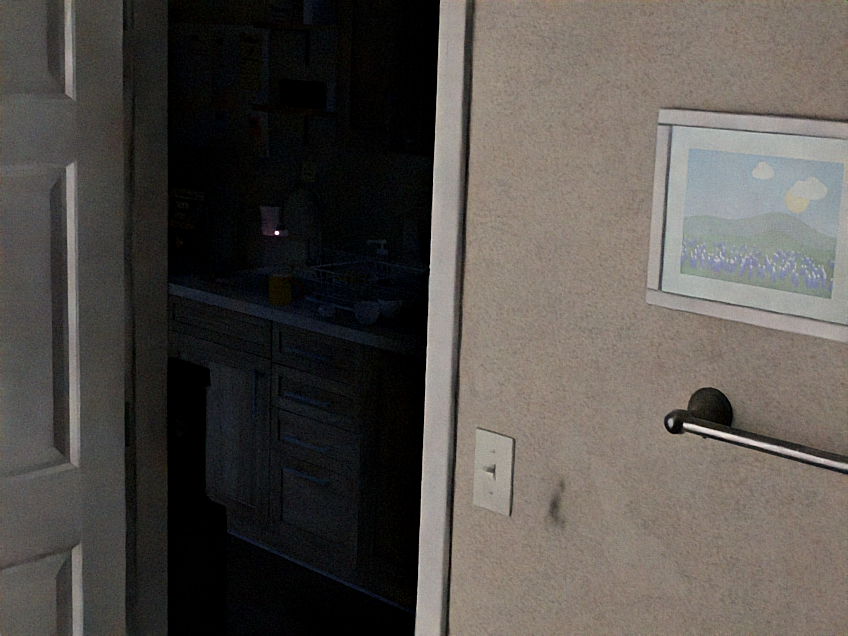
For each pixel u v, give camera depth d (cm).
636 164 171.4
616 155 173.3
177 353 502.9
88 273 246.7
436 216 195.4
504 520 194.1
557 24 177.5
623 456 178.0
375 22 449.9
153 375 266.3
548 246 182.7
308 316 445.2
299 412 457.9
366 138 458.0
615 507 179.9
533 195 183.5
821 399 157.3
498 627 197.3
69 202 242.1
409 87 441.4
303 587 457.7
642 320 173.5
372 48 452.3
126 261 257.7
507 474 191.9
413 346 410.9
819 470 158.5
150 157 257.7
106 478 257.0
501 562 195.4
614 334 176.8
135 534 268.5
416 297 469.5
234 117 555.3
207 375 311.6
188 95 574.9
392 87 446.8
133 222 256.6
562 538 186.9
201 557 316.1
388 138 444.6
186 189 565.5
